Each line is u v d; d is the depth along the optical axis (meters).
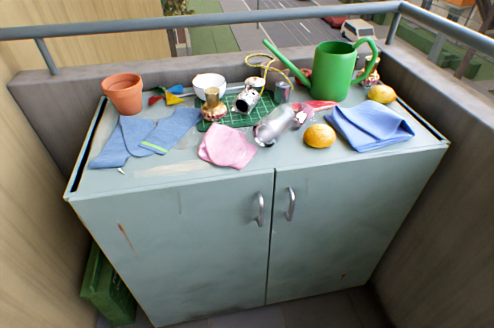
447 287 0.807
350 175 0.678
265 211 0.711
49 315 0.858
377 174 0.695
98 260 0.980
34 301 0.800
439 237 0.812
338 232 0.849
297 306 1.182
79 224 1.118
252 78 0.778
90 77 0.832
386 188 0.742
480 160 0.657
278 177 0.635
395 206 0.811
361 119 0.717
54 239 0.937
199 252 0.780
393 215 0.843
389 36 0.966
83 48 1.398
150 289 0.867
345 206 0.763
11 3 0.880
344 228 0.840
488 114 0.661
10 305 0.711
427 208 0.843
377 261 1.046
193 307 1.014
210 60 0.907
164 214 0.646
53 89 0.832
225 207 0.670
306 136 0.671
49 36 0.771
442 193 0.779
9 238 0.738
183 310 1.015
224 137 0.682
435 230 0.823
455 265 0.769
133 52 2.506
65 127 0.919
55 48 1.118
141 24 0.792
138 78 0.775
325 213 0.767
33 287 0.804
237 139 0.682
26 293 0.773
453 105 0.708
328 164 0.637
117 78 0.783
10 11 0.870
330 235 0.852
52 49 1.094
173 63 0.894
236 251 0.813
